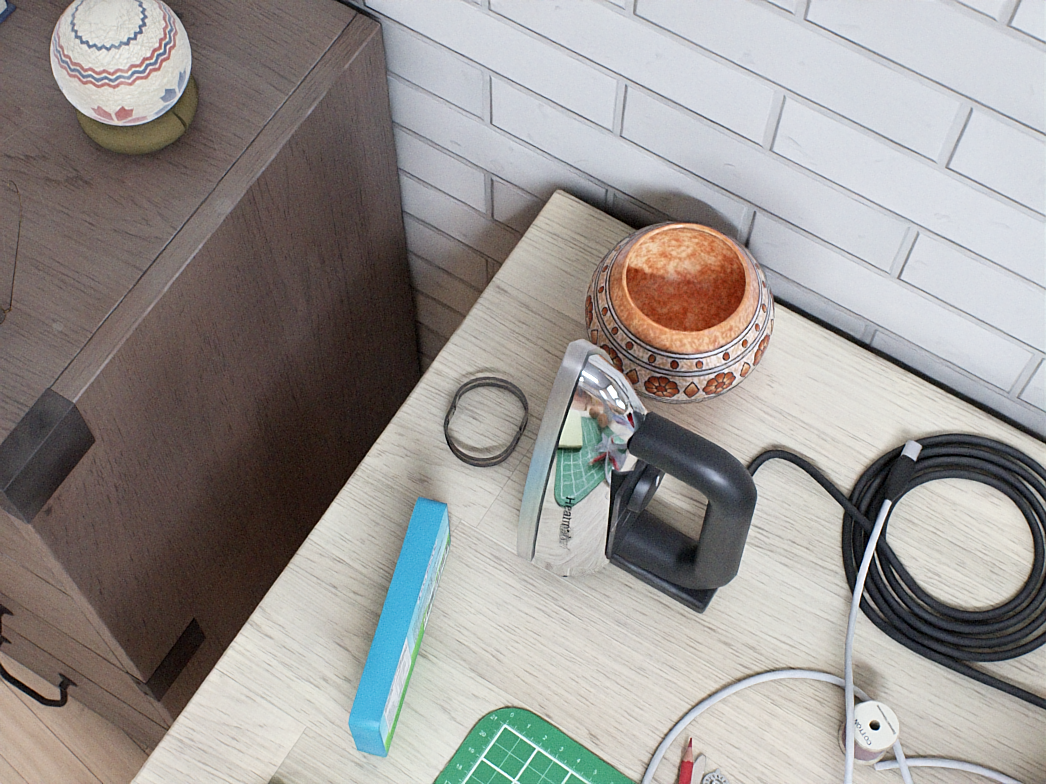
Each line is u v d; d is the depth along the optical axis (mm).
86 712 1927
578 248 1204
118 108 1067
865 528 1099
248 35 1173
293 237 1229
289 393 1385
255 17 1180
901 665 1073
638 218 1226
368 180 1304
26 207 1111
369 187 1313
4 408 1048
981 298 1069
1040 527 1115
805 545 1108
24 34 1172
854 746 1027
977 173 970
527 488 992
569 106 1154
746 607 1089
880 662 1074
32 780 1893
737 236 1170
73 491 1113
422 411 1148
